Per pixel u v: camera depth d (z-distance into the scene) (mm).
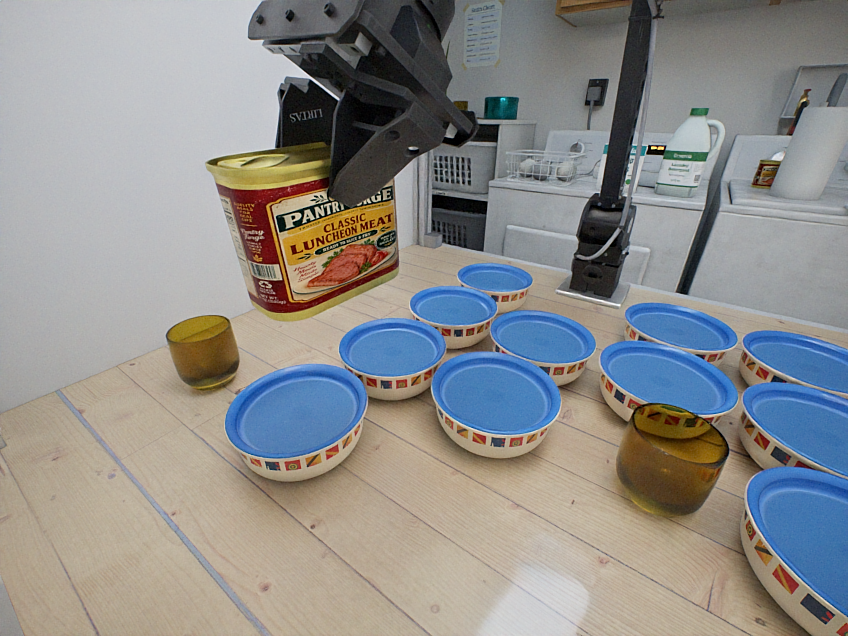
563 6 1501
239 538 337
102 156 489
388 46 153
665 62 1616
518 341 549
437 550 329
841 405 419
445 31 204
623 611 290
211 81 569
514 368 486
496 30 1951
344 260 216
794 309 1051
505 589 303
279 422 399
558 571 315
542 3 1795
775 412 420
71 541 333
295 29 170
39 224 458
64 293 494
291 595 297
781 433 392
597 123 1841
